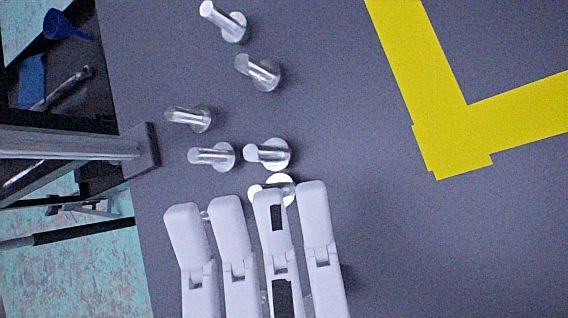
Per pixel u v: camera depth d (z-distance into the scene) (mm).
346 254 256
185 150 348
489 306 208
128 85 401
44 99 892
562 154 194
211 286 135
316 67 276
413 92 236
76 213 1747
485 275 210
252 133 306
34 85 964
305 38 282
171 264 351
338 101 265
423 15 235
